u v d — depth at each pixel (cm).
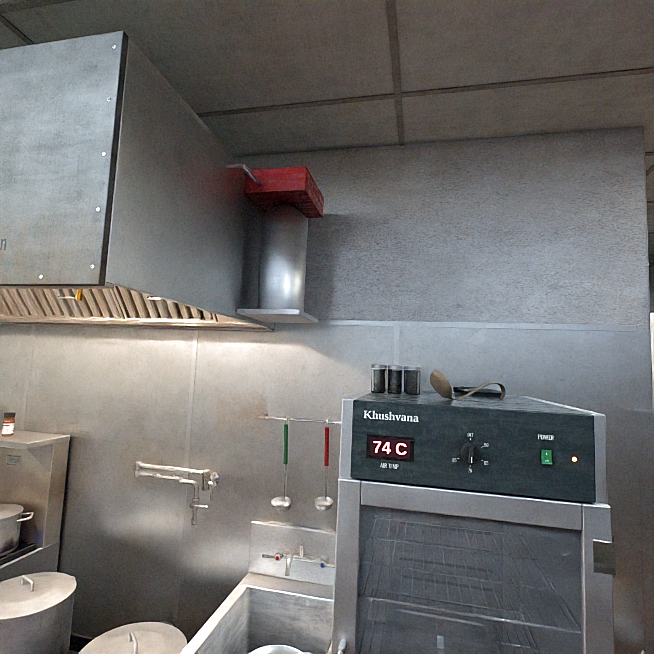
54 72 100.7
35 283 95.4
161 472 208.5
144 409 214.2
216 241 143.5
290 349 200.5
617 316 171.4
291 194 163.7
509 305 181.0
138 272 104.3
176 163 119.3
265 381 201.6
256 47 141.9
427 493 104.3
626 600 160.6
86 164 95.8
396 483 107.1
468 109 170.2
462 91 158.7
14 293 213.0
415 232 193.2
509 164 187.2
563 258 178.2
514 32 131.0
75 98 98.5
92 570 211.1
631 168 176.1
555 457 98.9
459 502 102.4
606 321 172.1
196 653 138.1
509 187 186.2
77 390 224.2
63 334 229.9
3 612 154.1
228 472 200.9
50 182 97.5
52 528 210.2
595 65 143.3
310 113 177.6
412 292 190.7
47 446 207.3
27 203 98.3
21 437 208.3
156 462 209.6
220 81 159.9
